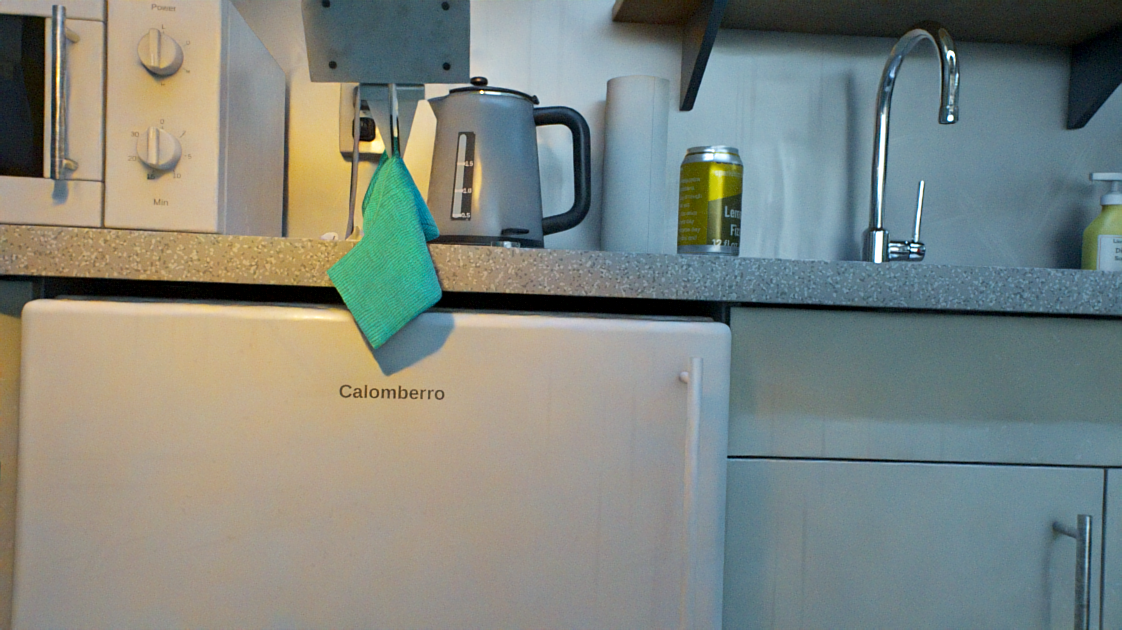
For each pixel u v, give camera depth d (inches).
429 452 31.69
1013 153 59.08
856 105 57.98
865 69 57.98
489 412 31.87
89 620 30.70
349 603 31.54
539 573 32.18
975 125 58.78
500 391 31.89
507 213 44.89
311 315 31.25
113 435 30.64
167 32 38.48
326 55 28.05
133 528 30.77
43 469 30.45
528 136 46.12
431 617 31.83
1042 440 35.60
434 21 27.72
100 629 30.74
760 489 34.54
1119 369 35.84
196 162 38.70
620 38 56.38
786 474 34.63
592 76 56.26
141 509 30.78
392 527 31.62
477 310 34.31
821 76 57.71
